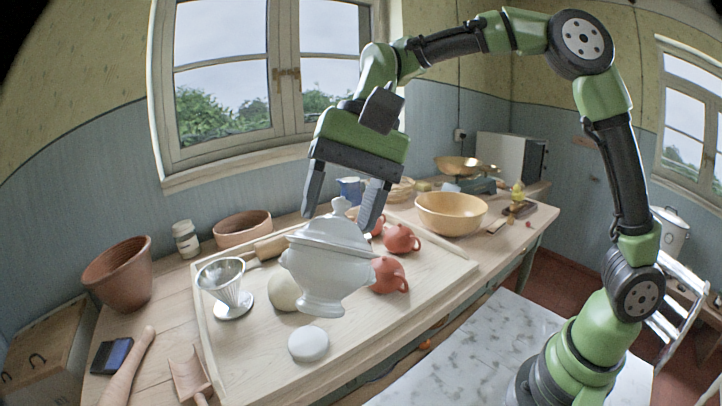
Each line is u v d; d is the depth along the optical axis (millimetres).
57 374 207
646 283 155
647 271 152
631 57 826
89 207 477
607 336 195
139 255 446
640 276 158
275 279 493
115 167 518
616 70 112
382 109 146
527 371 352
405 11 963
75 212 431
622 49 853
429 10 1035
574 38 114
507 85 1786
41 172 252
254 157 855
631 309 173
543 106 1679
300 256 230
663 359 538
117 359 314
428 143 1449
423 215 785
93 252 527
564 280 1797
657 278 146
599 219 1611
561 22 112
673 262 646
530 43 144
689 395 491
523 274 1244
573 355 237
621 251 188
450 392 382
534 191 1527
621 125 133
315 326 446
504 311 549
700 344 680
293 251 238
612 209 1485
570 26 109
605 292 229
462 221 723
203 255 749
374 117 154
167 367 352
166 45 517
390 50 206
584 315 243
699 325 798
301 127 1071
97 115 387
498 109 1813
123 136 501
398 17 986
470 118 1617
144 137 562
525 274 1238
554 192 1902
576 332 247
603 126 146
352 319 480
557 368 256
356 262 240
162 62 545
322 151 220
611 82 116
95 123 393
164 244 748
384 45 205
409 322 495
